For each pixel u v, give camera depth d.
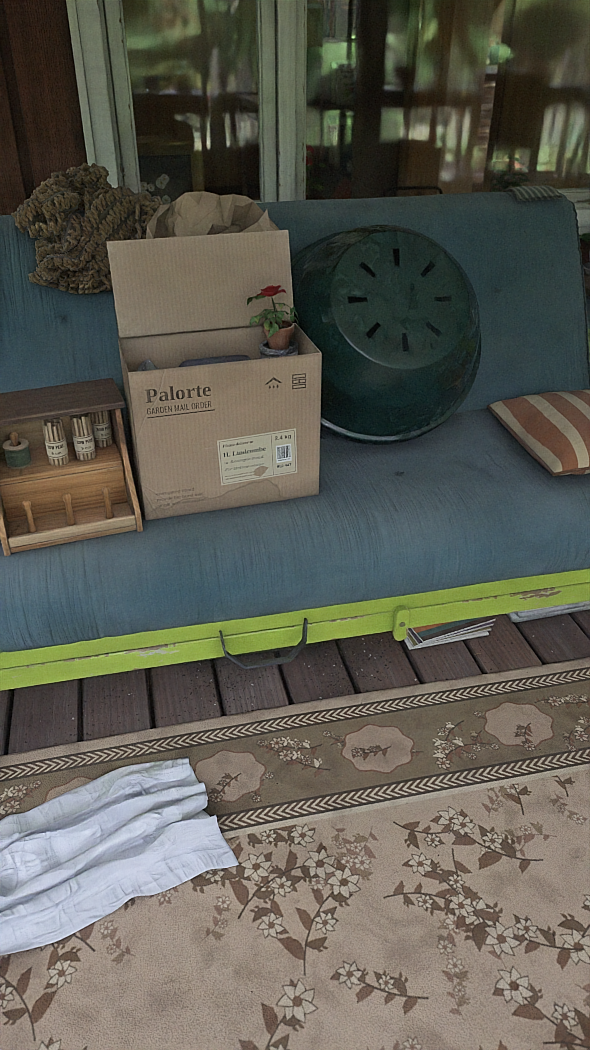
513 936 1.222
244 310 1.487
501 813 1.409
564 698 1.648
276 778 1.475
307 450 1.482
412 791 1.451
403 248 1.575
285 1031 1.109
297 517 1.473
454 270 1.585
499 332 1.873
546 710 1.620
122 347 1.453
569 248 1.898
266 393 1.397
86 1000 1.145
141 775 1.435
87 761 1.510
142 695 1.668
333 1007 1.135
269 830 1.381
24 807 1.423
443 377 1.593
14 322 1.661
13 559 1.364
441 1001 1.141
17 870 1.308
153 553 1.401
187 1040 1.099
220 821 1.396
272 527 1.449
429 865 1.324
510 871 1.315
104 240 1.653
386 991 1.153
